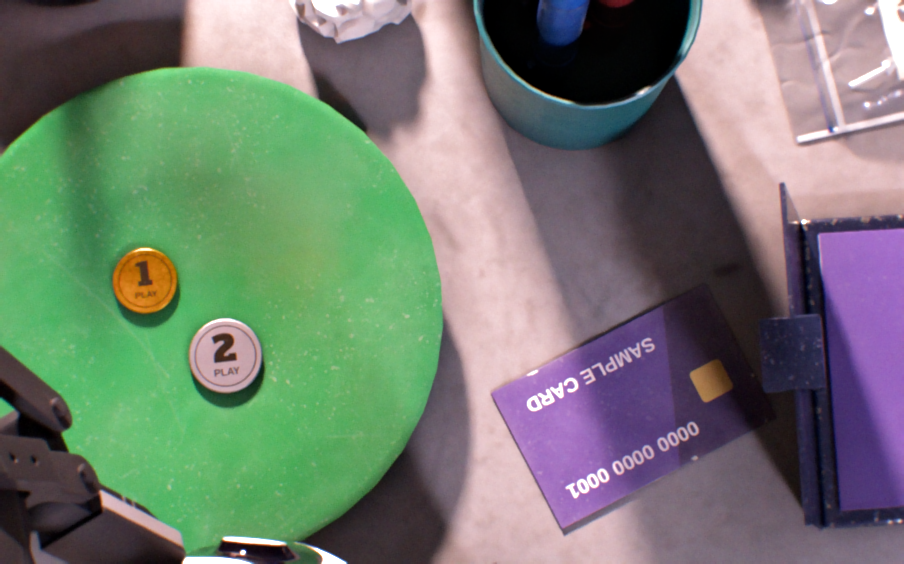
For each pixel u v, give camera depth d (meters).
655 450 0.885
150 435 0.881
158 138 0.890
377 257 0.884
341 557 0.879
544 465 0.884
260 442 0.881
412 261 0.879
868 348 0.882
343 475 0.869
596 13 0.850
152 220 0.892
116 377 0.884
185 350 0.885
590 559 0.880
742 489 0.885
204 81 0.886
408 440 0.886
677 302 0.893
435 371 0.873
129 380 0.883
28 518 0.603
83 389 0.883
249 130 0.889
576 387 0.888
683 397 0.888
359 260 0.886
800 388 0.810
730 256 0.896
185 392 0.883
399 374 0.875
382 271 0.883
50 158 0.885
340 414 0.878
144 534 0.649
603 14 0.844
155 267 0.887
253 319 0.887
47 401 0.637
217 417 0.882
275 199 0.893
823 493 0.877
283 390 0.884
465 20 0.908
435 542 0.881
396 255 0.881
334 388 0.882
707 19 0.909
